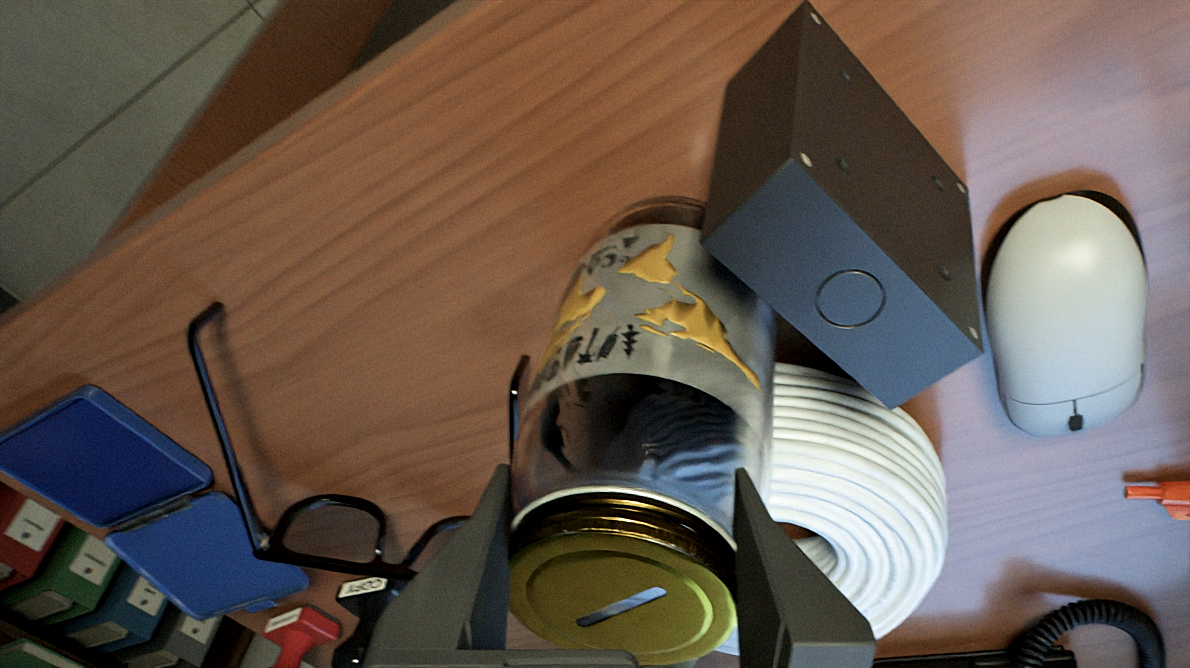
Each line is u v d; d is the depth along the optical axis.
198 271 0.379
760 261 0.248
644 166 0.317
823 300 0.256
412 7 0.792
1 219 1.280
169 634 1.552
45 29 1.043
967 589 0.514
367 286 0.376
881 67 0.281
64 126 1.146
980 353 0.266
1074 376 0.332
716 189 0.253
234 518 0.504
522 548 0.247
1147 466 0.416
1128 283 0.306
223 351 0.417
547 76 0.294
